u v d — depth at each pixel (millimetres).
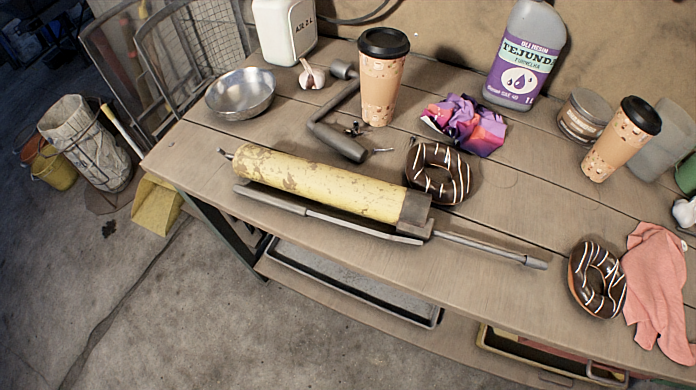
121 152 1377
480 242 382
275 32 558
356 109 543
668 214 379
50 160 1455
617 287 297
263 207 428
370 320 880
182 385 925
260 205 431
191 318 1076
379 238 393
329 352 1001
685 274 288
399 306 896
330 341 1024
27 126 1583
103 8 1024
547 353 764
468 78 596
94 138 1172
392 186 377
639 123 303
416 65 625
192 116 558
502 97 522
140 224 1332
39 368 887
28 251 1242
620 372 371
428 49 630
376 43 397
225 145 505
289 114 543
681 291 297
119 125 1013
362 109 506
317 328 1052
